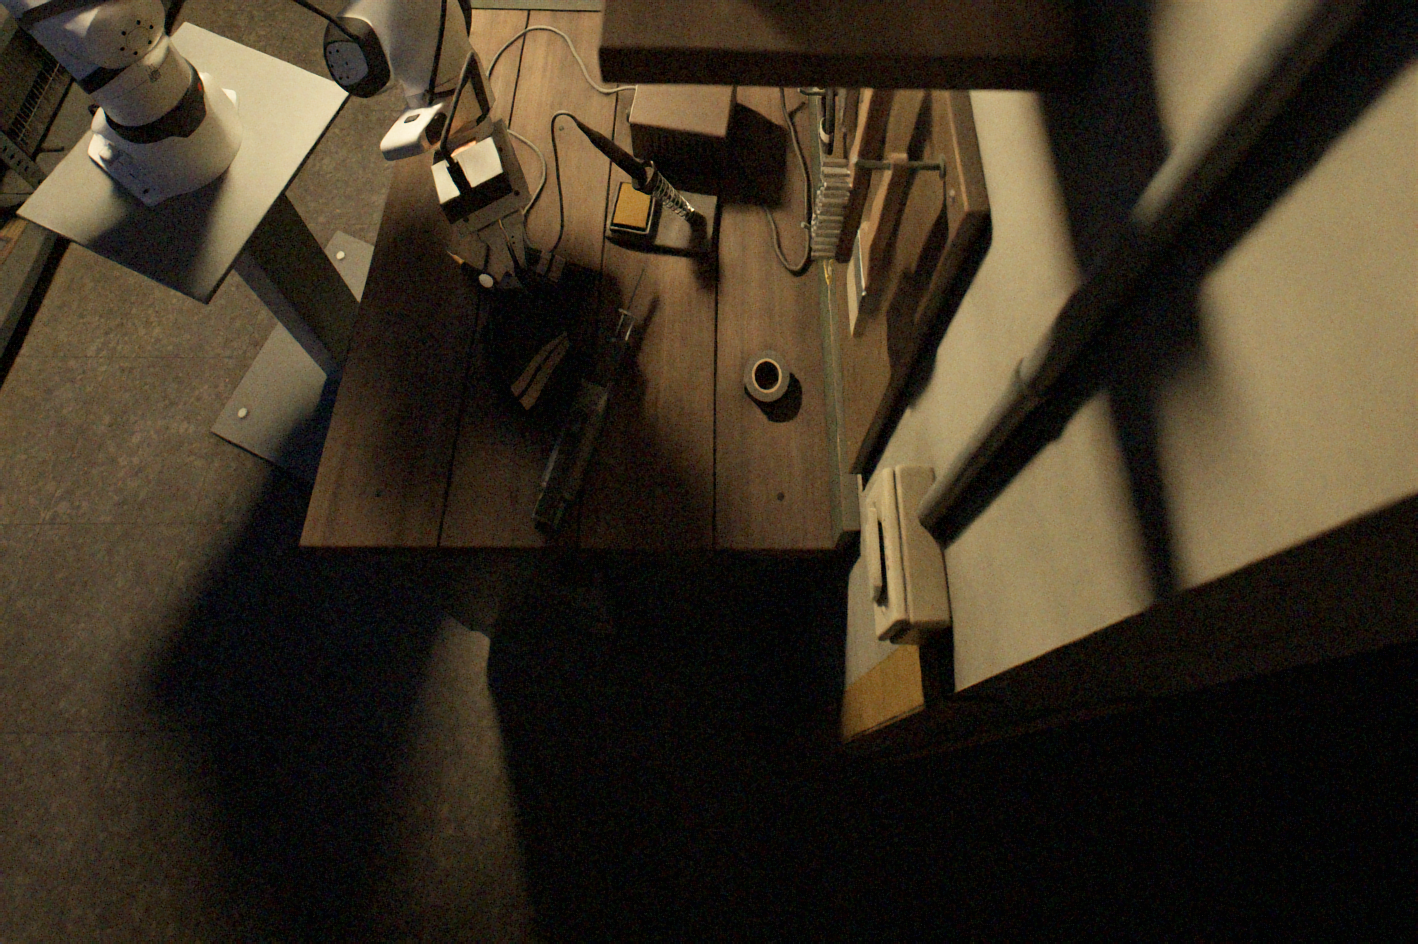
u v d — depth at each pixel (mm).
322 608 1704
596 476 1031
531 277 977
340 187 2223
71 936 1437
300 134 1343
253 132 1342
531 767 1577
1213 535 283
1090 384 376
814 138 1251
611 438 1056
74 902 1460
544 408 1060
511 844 1518
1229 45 279
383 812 1536
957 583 568
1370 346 218
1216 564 282
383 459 1032
